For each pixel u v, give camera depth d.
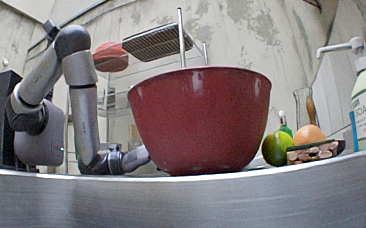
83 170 0.501
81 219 0.260
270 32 1.407
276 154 0.415
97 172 0.502
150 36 1.276
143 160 0.503
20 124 0.511
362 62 0.222
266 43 1.406
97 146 0.509
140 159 0.505
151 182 0.232
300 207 0.166
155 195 0.226
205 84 0.319
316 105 1.075
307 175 0.171
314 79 1.019
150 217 0.222
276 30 1.391
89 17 2.263
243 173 0.199
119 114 1.698
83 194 0.267
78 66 0.438
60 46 0.421
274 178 0.184
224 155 0.336
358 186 0.145
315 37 0.801
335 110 0.718
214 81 0.319
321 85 0.891
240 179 0.197
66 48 0.420
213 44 1.565
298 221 0.163
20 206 0.215
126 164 0.513
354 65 0.239
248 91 0.334
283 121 0.554
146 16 1.885
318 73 0.906
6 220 0.185
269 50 1.390
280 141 0.417
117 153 0.521
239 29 1.504
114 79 1.828
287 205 0.172
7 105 0.499
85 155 0.492
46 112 0.619
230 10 1.563
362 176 0.145
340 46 0.251
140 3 1.959
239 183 0.196
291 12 1.169
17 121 0.497
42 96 0.506
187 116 0.325
